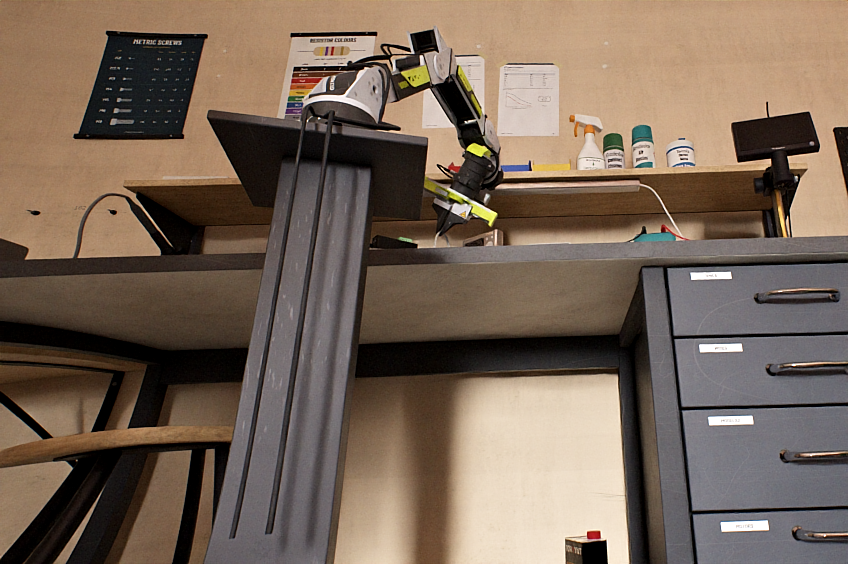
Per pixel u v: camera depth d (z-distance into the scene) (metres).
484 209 1.238
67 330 1.285
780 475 0.876
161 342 1.457
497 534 1.461
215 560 0.523
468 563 1.437
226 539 0.530
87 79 1.969
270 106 1.938
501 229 1.773
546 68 2.000
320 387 0.596
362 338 1.496
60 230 1.769
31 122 1.904
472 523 1.470
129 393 1.591
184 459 1.527
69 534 0.832
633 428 1.470
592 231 1.771
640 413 1.419
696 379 0.929
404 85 0.887
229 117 0.609
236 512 0.458
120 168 1.848
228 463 0.550
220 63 2.003
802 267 1.000
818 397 0.919
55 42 2.018
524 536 1.459
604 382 1.600
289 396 0.501
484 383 1.599
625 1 2.111
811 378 0.930
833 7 2.100
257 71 1.991
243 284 1.037
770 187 1.292
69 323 1.239
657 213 1.741
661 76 1.988
